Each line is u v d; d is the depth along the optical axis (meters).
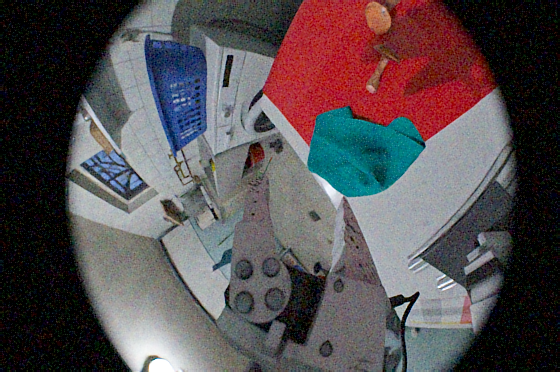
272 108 0.236
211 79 0.337
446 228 0.095
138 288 0.491
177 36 0.246
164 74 0.192
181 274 1.486
